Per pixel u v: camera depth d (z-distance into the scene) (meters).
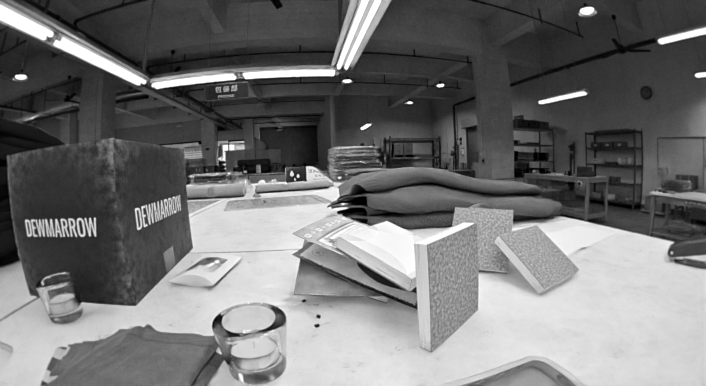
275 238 0.667
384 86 12.053
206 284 0.372
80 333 0.208
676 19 2.460
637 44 3.615
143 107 10.474
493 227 0.422
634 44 3.696
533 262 0.333
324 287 0.327
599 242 0.454
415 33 5.858
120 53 4.514
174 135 13.862
